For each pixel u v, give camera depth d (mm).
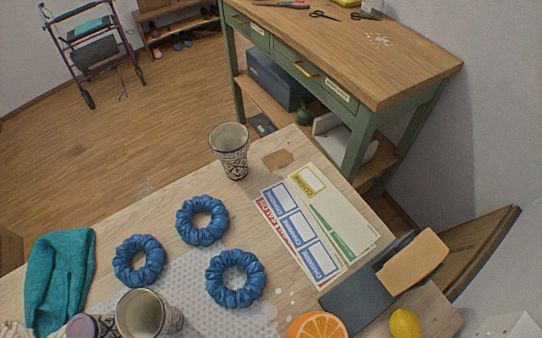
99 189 1450
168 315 324
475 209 900
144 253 476
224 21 1116
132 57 1790
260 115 1757
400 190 1281
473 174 848
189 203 506
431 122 925
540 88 521
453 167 922
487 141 743
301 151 620
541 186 622
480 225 796
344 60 639
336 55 652
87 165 1554
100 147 1643
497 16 532
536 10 441
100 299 419
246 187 564
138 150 1622
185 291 439
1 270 953
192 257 476
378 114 629
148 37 2129
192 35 2509
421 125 920
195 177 578
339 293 421
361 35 727
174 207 535
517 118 617
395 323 373
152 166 1549
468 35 634
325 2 879
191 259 474
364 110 623
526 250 449
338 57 646
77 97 1987
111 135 1705
